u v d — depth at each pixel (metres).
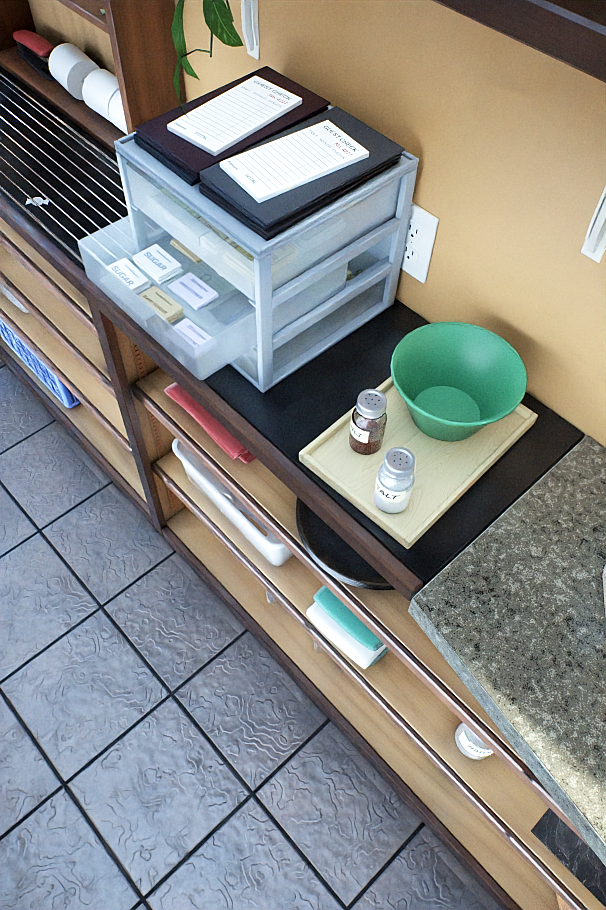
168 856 1.584
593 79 0.728
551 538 0.914
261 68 1.024
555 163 0.812
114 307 1.132
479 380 1.013
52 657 1.829
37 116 1.429
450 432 0.944
